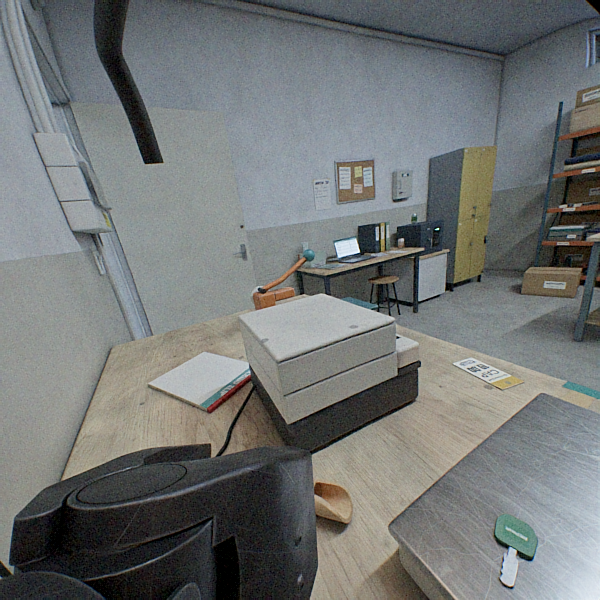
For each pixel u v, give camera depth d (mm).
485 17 2767
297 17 2339
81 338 628
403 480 310
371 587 230
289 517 131
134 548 89
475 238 3545
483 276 4079
